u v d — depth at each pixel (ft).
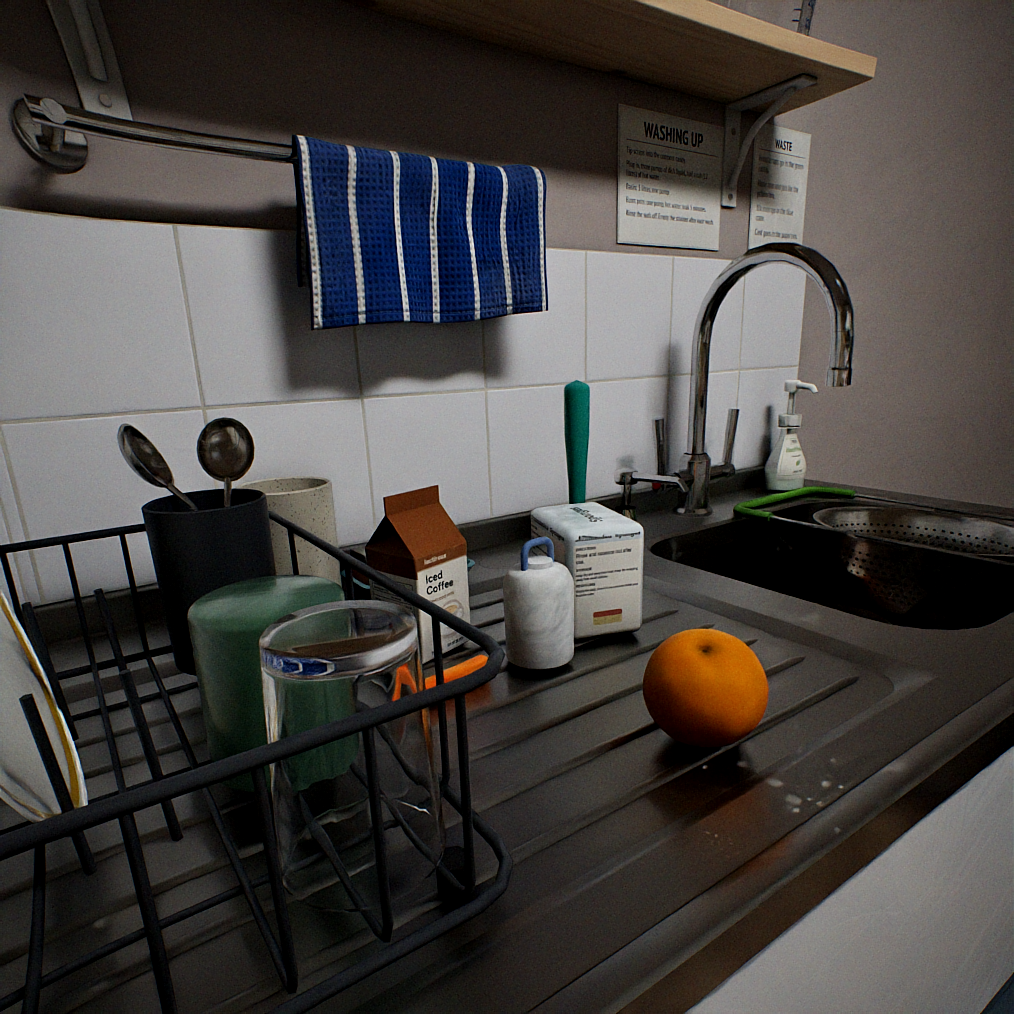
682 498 3.012
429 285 2.119
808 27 2.561
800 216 3.325
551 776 1.244
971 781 1.349
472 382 2.464
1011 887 1.665
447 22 2.090
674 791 1.196
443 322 2.163
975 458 5.110
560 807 1.164
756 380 3.388
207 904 0.899
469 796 0.815
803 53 2.471
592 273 2.665
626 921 0.898
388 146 2.132
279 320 2.041
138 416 1.885
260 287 1.990
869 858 1.095
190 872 1.036
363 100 2.059
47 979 0.808
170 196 1.832
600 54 2.351
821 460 3.920
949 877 1.400
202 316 1.920
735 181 2.971
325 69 1.981
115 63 1.707
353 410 2.232
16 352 1.701
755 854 1.007
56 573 1.855
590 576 1.737
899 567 2.501
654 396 3.009
